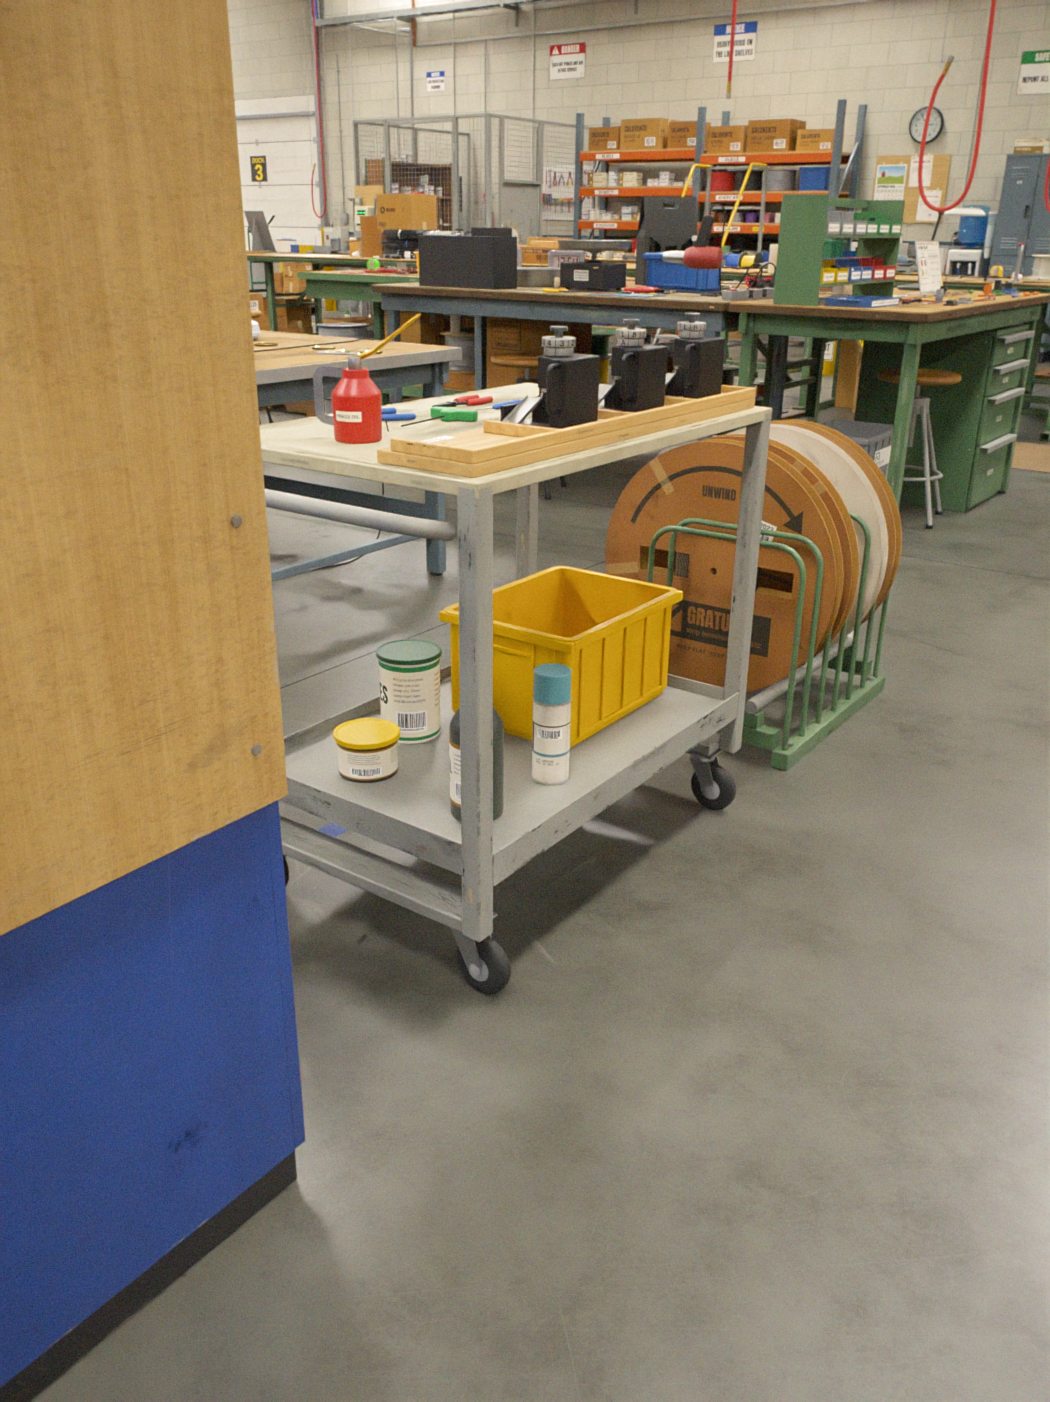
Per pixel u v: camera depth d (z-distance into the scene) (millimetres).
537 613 2392
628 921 2012
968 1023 1763
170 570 1046
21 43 830
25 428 901
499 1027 1741
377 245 9416
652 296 4446
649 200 5242
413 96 14570
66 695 988
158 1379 1204
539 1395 1193
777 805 2425
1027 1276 1336
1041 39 10455
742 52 12033
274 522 4681
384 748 1951
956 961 1913
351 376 1689
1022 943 1964
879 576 2802
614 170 13278
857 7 11265
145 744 1069
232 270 1024
